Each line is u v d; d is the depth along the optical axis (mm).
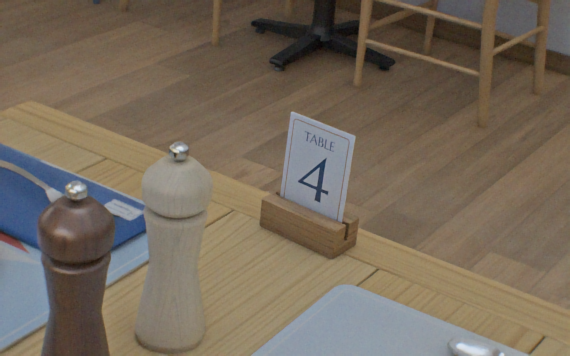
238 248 981
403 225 2615
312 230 981
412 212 2675
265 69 3393
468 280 968
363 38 3265
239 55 3476
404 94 3318
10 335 833
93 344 763
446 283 960
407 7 3159
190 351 842
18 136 1135
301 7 3934
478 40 3705
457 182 2837
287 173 1005
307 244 989
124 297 898
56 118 1180
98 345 766
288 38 3648
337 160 968
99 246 726
